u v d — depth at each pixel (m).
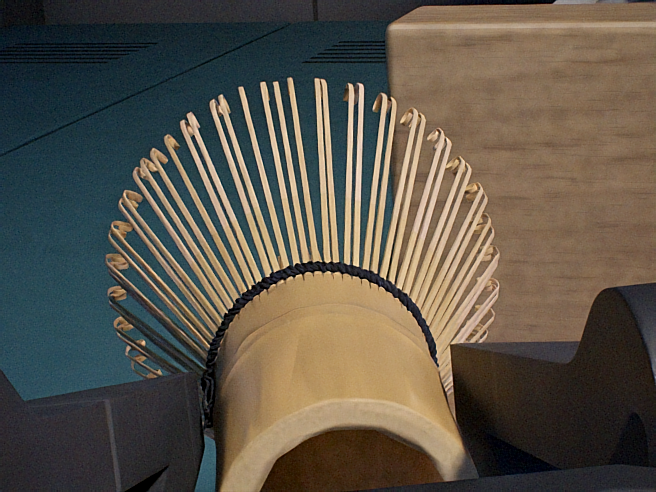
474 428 0.146
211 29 1.129
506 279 0.286
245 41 1.051
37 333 0.437
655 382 0.081
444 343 0.180
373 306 0.158
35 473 0.100
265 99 0.203
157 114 0.784
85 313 0.453
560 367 0.104
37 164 0.676
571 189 0.274
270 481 0.154
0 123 0.786
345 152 0.660
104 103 0.828
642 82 0.262
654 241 0.272
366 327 0.148
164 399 0.141
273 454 0.126
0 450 0.093
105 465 0.118
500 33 0.268
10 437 0.096
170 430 0.143
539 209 0.278
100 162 0.672
